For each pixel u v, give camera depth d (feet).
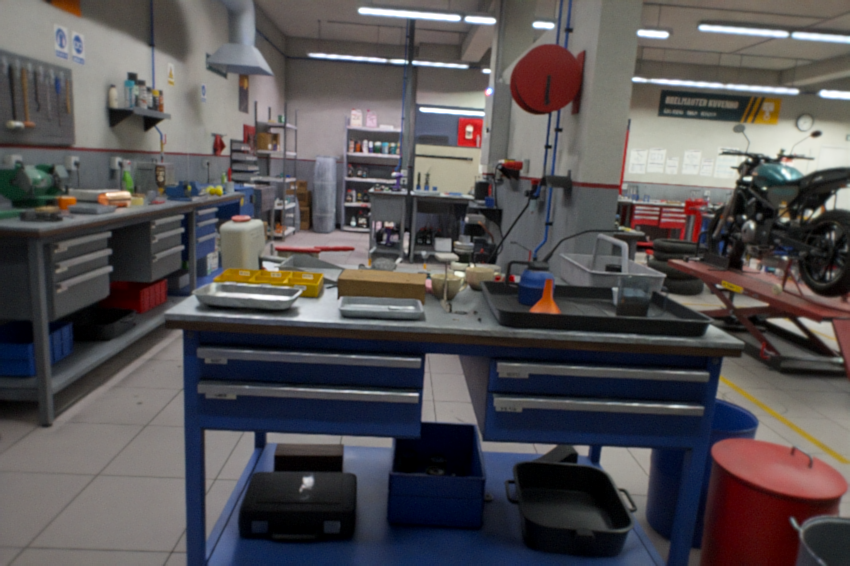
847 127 35.389
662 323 4.848
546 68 10.162
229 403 4.858
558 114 11.439
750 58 31.921
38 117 11.607
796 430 10.504
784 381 13.147
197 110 20.551
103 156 14.322
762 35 25.809
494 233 19.156
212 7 21.499
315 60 34.577
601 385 4.964
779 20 24.366
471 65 33.792
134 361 11.724
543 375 4.924
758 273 17.713
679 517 5.286
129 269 12.076
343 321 4.675
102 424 8.999
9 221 8.539
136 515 6.836
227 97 23.875
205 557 5.236
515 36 19.192
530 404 4.879
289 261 6.516
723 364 14.100
